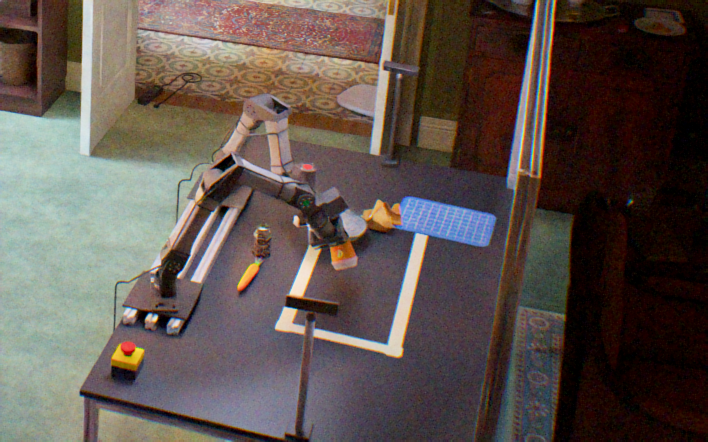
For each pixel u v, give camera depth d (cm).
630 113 544.6
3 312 485.5
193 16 769.0
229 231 407.0
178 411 327.0
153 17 765.5
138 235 539.3
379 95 548.7
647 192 554.4
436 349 354.6
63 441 420.1
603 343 352.9
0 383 446.6
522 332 482.7
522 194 277.0
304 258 395.3
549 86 551.0
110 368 342.3
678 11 557.8
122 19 622.8
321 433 320.9
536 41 344.1
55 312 486.5
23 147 609.1
